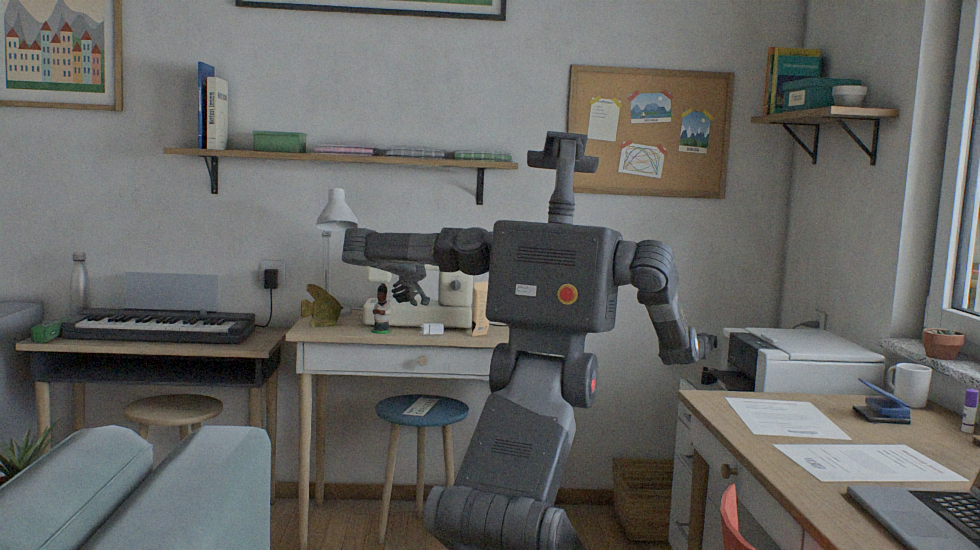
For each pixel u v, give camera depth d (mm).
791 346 2494
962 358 2247
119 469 1347
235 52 3089
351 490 3316
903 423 2019
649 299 2069
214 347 2843
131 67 3078
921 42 2390
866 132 2683
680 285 3286
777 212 3267
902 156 2466
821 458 1745
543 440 1903
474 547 2068
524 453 1888
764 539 2370
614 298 2077
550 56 3147
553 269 2014
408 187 3185
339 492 3315
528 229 2039
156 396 3100
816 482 1612
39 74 3057
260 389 2889
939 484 1630
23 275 3157
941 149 2433
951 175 2360
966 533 1365
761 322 3322
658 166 3209
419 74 3132
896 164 2497
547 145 2133
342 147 2978
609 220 3239
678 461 2858
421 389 3289
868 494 1518
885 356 2520
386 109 3143
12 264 3149
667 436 3364
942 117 2421
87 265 3163
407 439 3313
